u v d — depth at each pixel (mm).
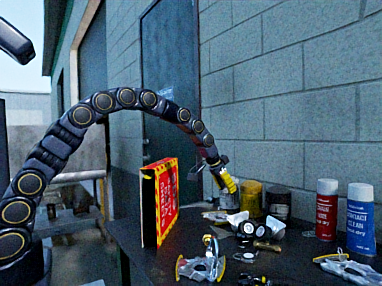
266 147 1112
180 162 1781
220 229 895
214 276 572
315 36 888
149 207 760
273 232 760
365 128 764
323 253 686
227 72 1309
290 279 571
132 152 2662
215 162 723
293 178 1002
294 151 992
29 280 448
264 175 1129
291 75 985
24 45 504
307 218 955
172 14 1774
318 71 888
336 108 840
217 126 1402
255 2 1118
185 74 1664
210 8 1402
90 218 2637
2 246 418
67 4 6871
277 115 1054
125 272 1006
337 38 821
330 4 836
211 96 1435
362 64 763
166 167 865
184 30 1647
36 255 460
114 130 3217
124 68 2760
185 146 1710
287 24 983
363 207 665
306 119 941
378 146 737
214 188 1454
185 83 1669
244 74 1205
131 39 2518
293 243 760
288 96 1003
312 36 896
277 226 764
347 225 705
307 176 948
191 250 741
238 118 1255
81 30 5651
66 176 2437
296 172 989
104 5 4396
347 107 808
